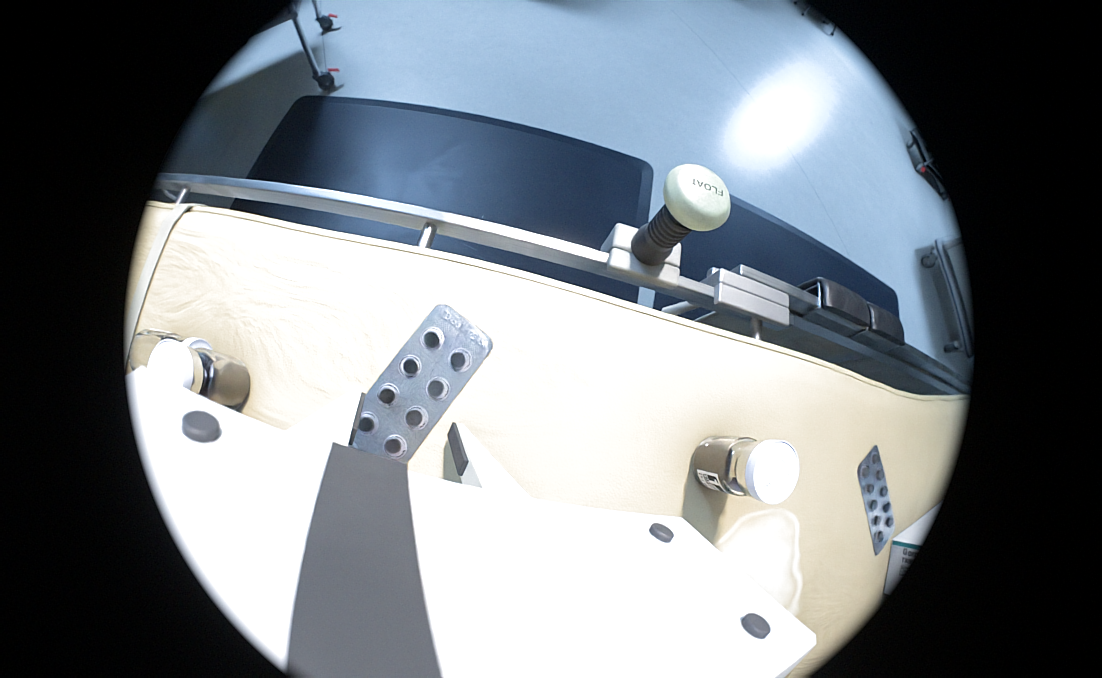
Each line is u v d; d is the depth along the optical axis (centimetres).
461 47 125.8
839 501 18.6
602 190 118.3
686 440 17.7
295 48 114.9
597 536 6.3
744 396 18.7
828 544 17.9
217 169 98.5
